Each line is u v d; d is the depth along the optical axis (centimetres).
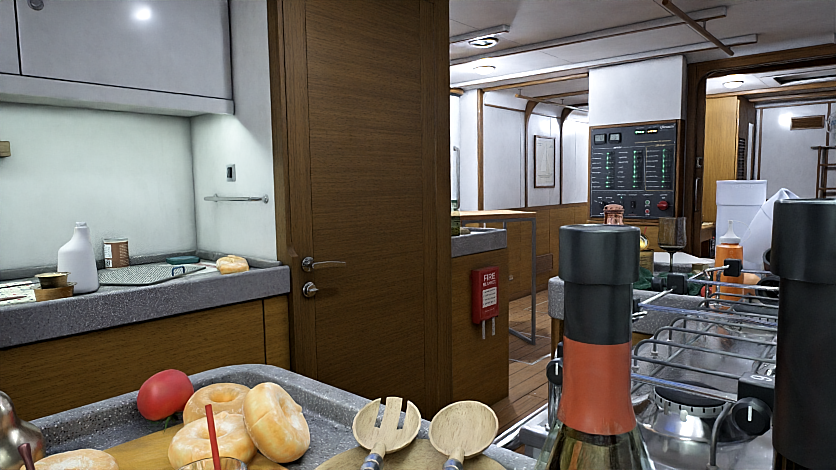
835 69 425.5
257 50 183.8
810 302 14.9
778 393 16.1
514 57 370.6
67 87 155.8
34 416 129.7
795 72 438.3
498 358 296.9
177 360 155.6
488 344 288.5
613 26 299.5
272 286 176.8
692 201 381.2
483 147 500.5
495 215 383.4
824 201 15.8
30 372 128.7
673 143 374.8
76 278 147.2
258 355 175.8
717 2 261.4
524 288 571.1
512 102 530.8
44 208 181.8
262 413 53.9
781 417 15.9
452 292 262.0
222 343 166.0
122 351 144.1
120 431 64.8
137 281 162.9
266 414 53.7
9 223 174.8
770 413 40.9
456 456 44.3
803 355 15.1
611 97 400.6
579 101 580.5
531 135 566.0
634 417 22.9
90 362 138.4
